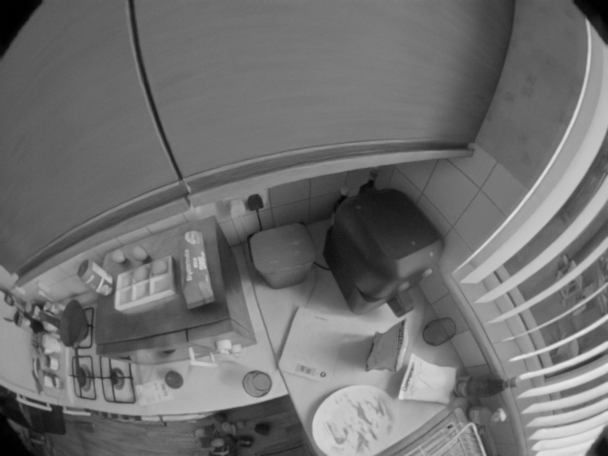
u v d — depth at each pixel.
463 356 0.486
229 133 0.178
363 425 0.399
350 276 0.551
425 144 0.307
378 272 0.423
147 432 0.699
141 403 0.363
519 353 0.330
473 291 0.491
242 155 0.204
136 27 0.061
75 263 0.449
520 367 0.299
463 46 0.143
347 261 0.538
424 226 0.476
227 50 0.112
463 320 0.489
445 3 0.088
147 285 0.394
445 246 0.531
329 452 0.337
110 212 0.167
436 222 0.546
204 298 0.368
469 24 0.108
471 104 0.240
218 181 0.227
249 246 0.628
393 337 0.434
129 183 0.161
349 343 0.575
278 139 0.206
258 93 0.157
